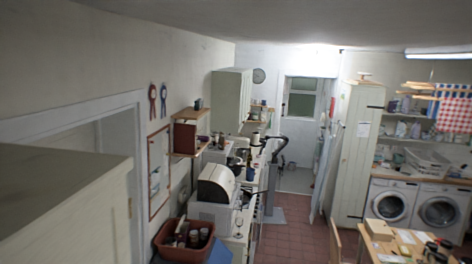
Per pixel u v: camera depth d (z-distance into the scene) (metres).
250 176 3.243
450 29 1.181
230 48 4.149
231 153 3.091
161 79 1.850
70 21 1.030
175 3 0.920
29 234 0.373
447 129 2.808
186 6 0.968
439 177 3.657
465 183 3.601
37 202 0.425
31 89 0.896
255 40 3.044
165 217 2.169
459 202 3.701
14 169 0.529
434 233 3.858
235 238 2.259
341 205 3.944
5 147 0.633
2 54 0.803
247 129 4.816
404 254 2.412
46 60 0.943
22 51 0.857
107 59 1.266
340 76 4.135
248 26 1.535
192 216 2.245
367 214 3.928
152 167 1.821
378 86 3.487
